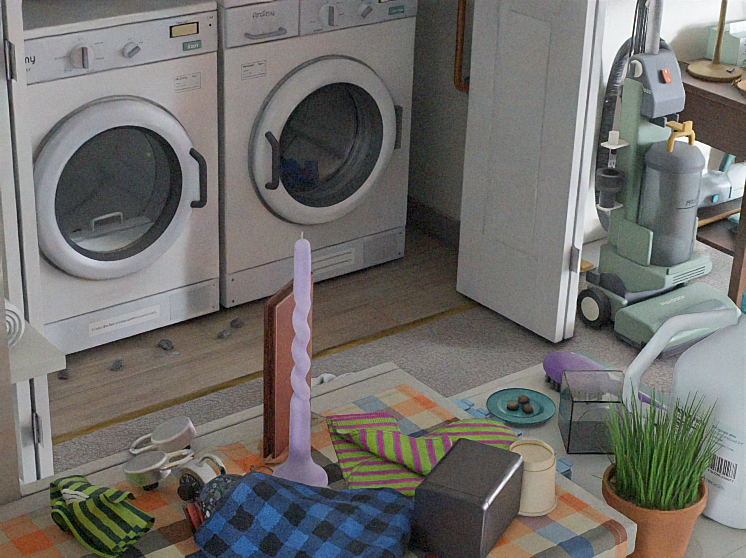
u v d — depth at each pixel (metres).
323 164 4.242
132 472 1.532
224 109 3.699
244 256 3.907
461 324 3.941
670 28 4.127
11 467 1.521
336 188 4.033
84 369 3.654
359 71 3.858
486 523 1.436
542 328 3.851
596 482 1.785
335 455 1.632
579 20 3.478
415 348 3.811
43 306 3.583
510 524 1.526
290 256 4.007
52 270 3.561
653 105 3.715
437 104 4.306
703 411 1.607
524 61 3.660
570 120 3.583
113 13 3.435
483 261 3.967
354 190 4.008
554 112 3.619
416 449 1.620
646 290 3.844
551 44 3.580
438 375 3.687
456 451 1.507
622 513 1.606
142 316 3.777
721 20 4.002
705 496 1.617
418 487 1.449
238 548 1.439
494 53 3.732
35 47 3.313
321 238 4.048
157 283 3.766
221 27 3.616
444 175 4.359
